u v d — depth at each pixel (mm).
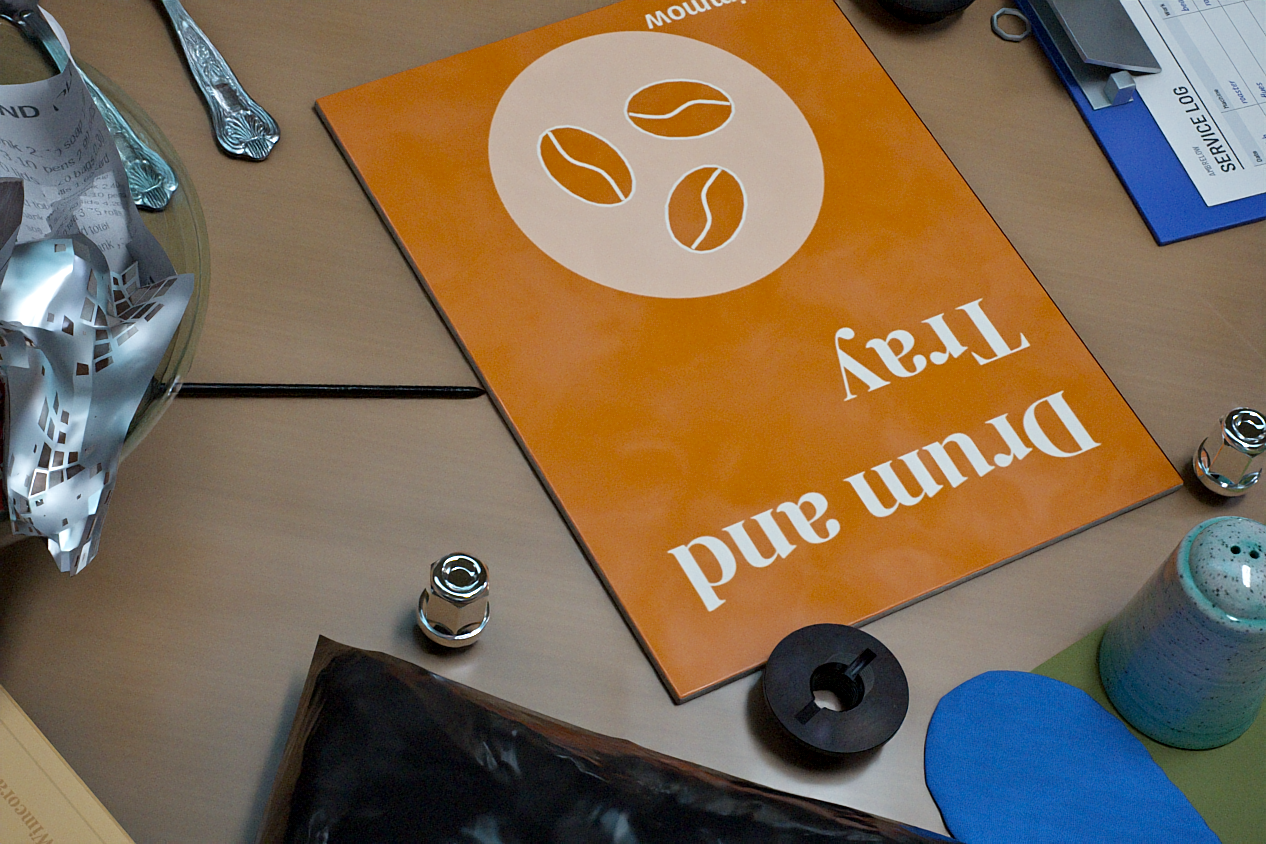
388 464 989
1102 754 965
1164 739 971
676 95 1093
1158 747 973
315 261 1032
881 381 1034
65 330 890
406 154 1058
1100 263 1086
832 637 958
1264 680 952
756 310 1043
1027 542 1005
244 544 964
